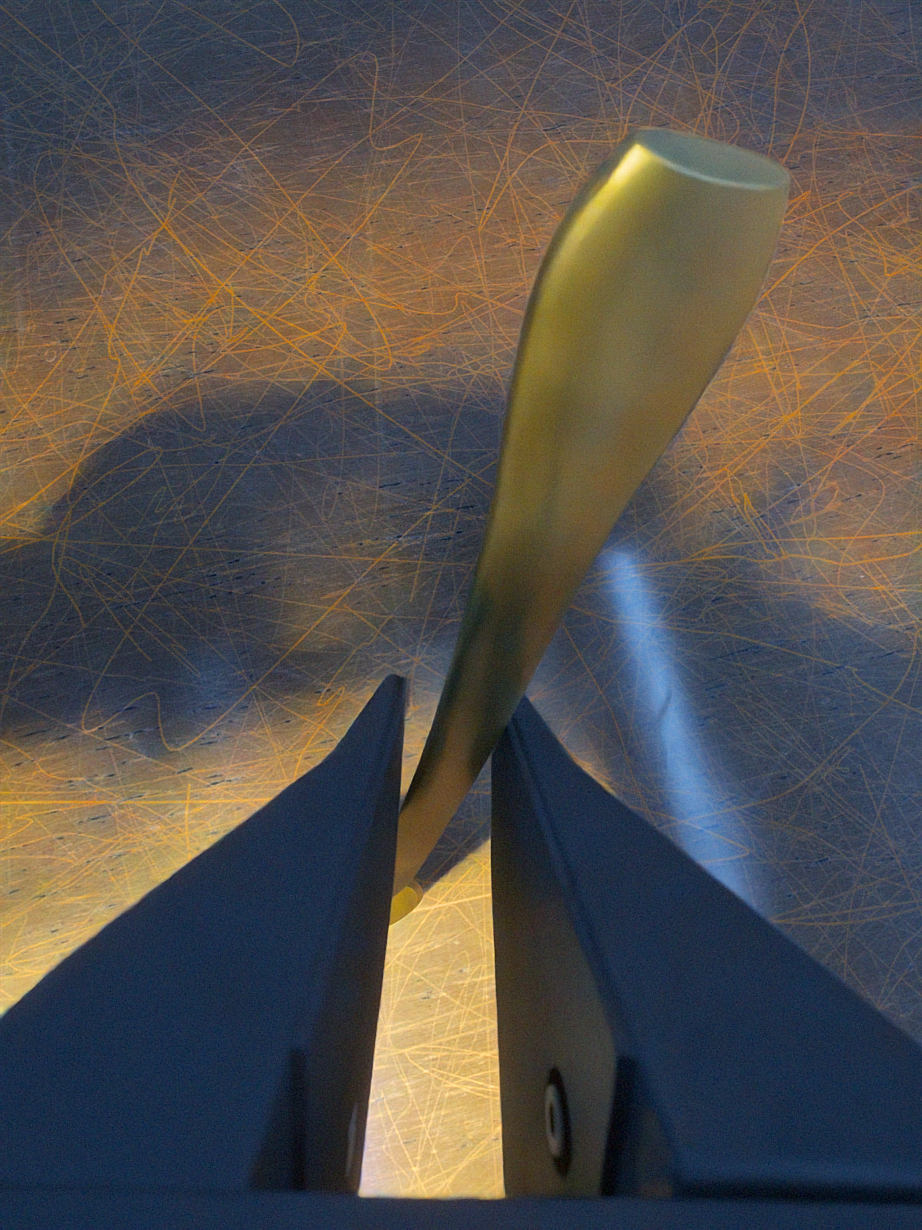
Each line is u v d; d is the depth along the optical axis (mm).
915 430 315
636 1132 51
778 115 354
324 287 325
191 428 307
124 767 274
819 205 342
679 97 355
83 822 269
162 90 349
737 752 280
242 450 306
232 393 312
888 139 352
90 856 266
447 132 347
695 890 69
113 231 330
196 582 291
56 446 304
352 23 361
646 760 279
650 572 297
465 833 271
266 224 332
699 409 315
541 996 75
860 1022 55
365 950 80
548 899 74
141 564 293
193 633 286
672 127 351
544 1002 74
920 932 266
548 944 73
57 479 301
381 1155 245
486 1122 248
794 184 344
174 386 312
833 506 306
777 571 298
